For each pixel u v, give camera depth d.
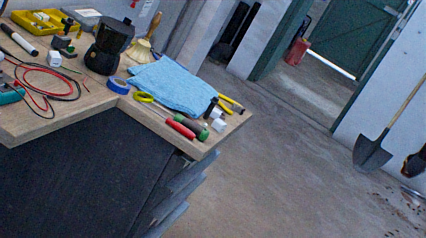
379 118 4.996
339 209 3.837
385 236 3.827
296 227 3.301
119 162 1.510
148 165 1.484
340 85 7.294
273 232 3.116
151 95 1.513
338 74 7.853
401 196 4.705
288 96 5.632
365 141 4.723
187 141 1.425
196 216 2.866
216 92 1.748
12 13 1.526
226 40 5.600
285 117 4.997
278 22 5.161
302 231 3.295
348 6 7.896
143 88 1.550
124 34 1.470
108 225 1.564
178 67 1.755
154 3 2.428
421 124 4.896
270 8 5.087
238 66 5.296
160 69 1.679
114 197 1.538
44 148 1.576
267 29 5.137
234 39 5.603
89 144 1.527
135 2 2.103
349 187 4.289
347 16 7.929
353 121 5.072
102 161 1.526
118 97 1.449
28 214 1.643
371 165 4.700
